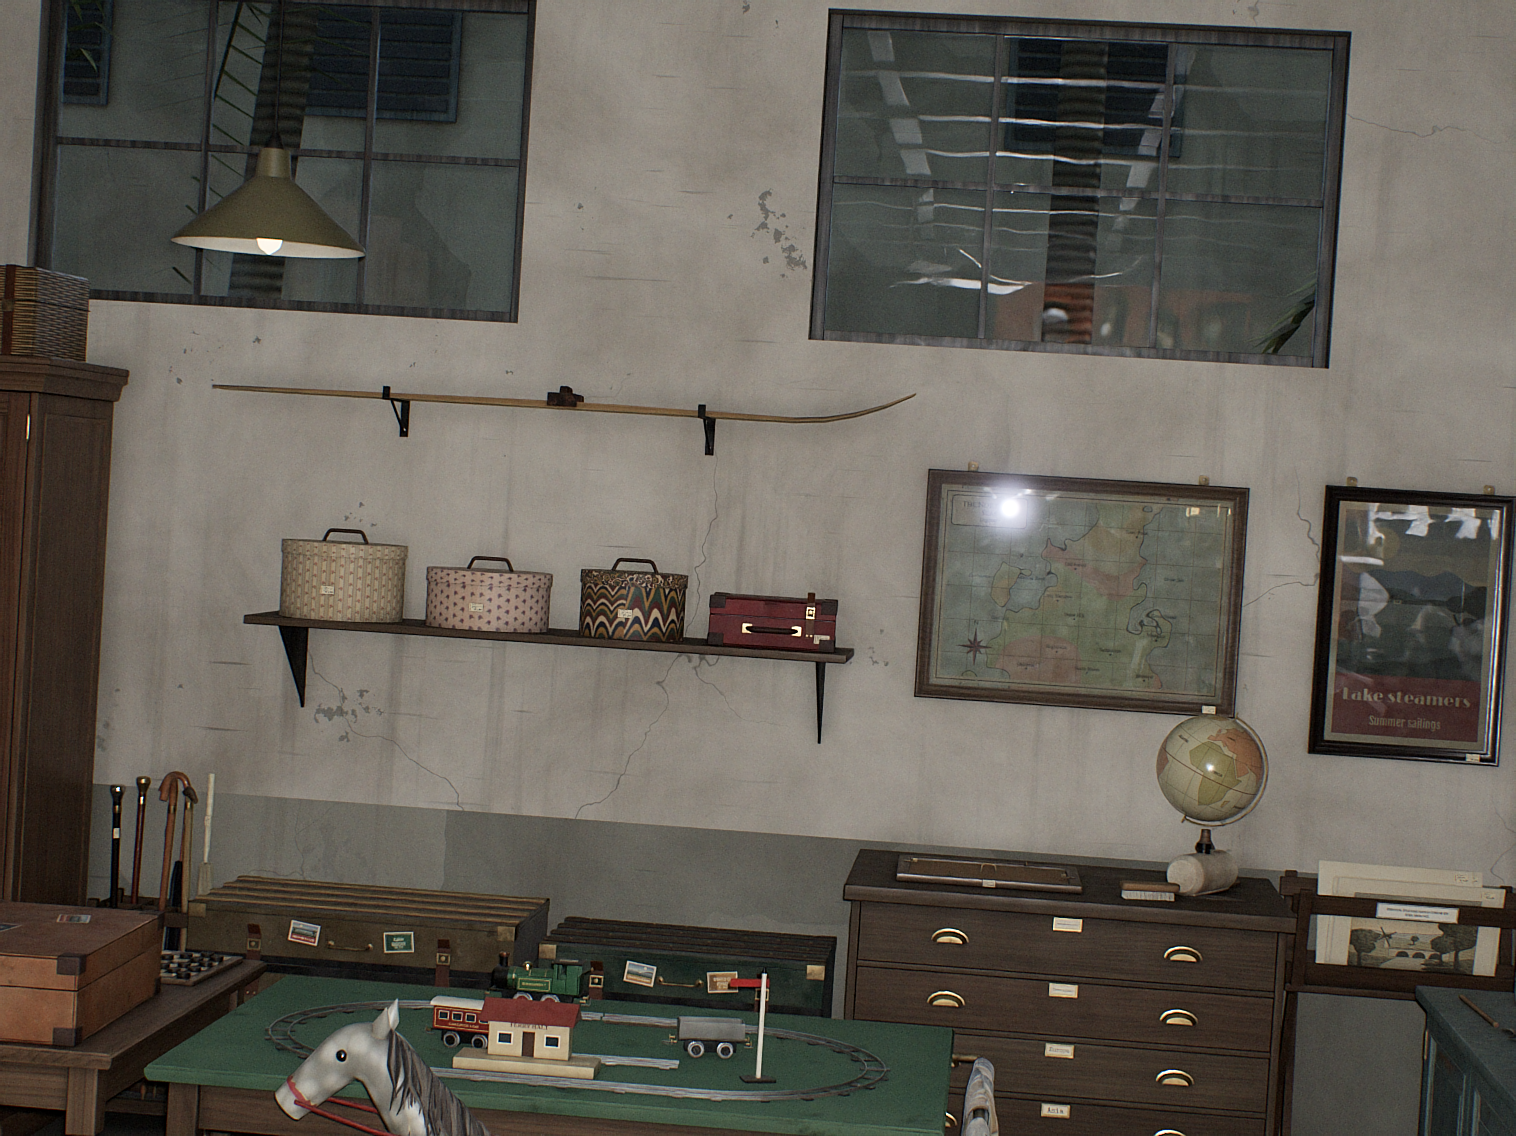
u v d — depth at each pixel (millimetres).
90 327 7482
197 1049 4909
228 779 7471
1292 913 6543
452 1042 5053
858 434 7284
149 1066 4761
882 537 7284
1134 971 6536
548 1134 4743
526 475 7374
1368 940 6805
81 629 7312
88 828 7473
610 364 7345
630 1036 5267
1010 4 7222
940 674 7270
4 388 6877
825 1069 5072
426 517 7403
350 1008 5335
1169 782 6946
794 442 7301
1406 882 6745
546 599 7154
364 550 7081
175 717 7482
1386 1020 7181
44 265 7563
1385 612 7154
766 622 7017
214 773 7474
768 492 7311
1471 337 7124
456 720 7406
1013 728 7260
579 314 7351
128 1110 7248
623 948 6743
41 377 6859
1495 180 7110
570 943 6769
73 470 7170
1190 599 7203
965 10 7234
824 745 7310
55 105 7551
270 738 7457
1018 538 7243
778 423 7305
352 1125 4307
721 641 7021
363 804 7436
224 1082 4746
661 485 7339
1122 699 7218
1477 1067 5173
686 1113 4667
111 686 7497
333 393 7212
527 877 7396
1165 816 7226
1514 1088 4896
